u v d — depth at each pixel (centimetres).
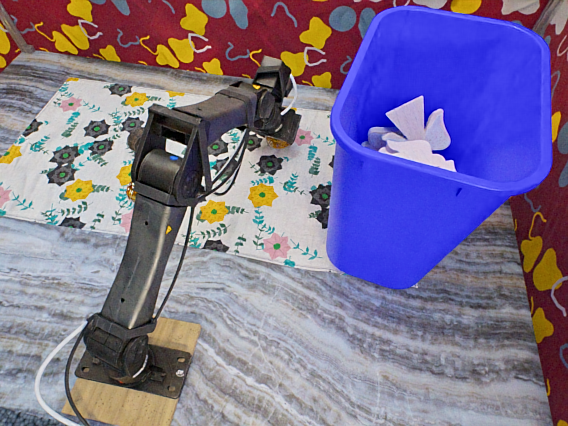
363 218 54.8
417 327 69.1
